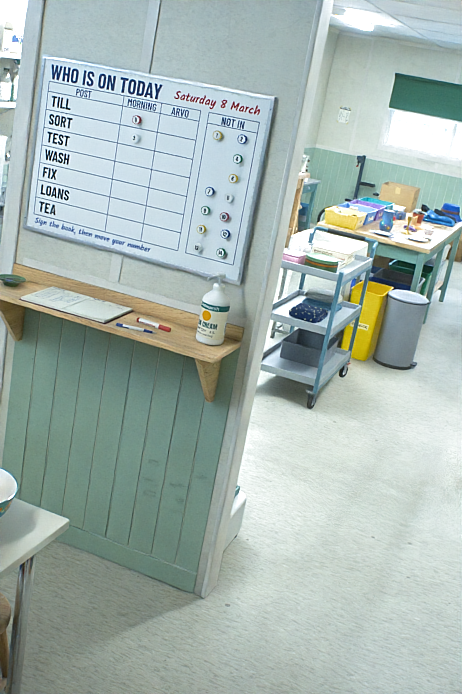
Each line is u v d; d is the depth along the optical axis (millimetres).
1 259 3245
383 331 6403
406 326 6300
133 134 2903
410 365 6454
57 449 3341
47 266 3172
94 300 3068
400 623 3295
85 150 3000
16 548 2027
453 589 3595
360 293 6340
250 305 2912
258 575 3451
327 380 5435
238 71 2750
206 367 2870
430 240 6974
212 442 3077
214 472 3101
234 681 2817
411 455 4896
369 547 3817
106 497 3304
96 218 3043
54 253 3156
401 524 4076
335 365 5565
